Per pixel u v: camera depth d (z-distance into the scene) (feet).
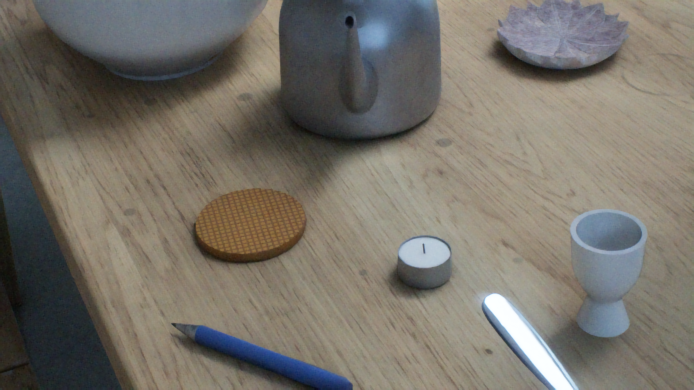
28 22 4.193
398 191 3.190
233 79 3.752
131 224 3.159
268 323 2.795
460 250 2.964
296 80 3.401
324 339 2.736
